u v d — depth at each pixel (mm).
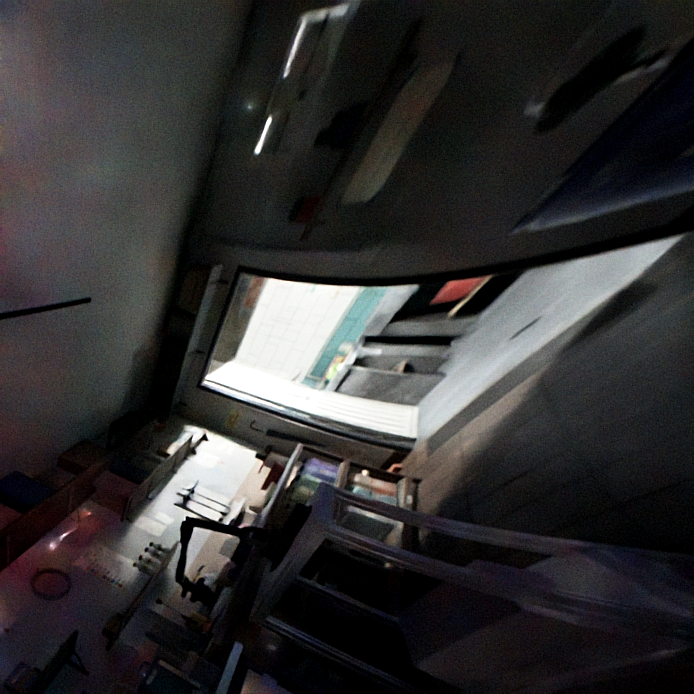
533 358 3191
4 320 2158
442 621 1450
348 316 5901
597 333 2874
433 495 2796
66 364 2847
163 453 3413
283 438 4093
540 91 2791
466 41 3050
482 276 3299
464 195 3151
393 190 3211
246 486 3633
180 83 2841
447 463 2958
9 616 2163
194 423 4486
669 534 1617
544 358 3077
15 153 1931
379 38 3125
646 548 1617
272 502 2591
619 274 3329
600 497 1859
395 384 4634
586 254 3167
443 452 3144
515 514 2071
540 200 2959
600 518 1786
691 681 1191
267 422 4141
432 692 1776
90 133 2280
